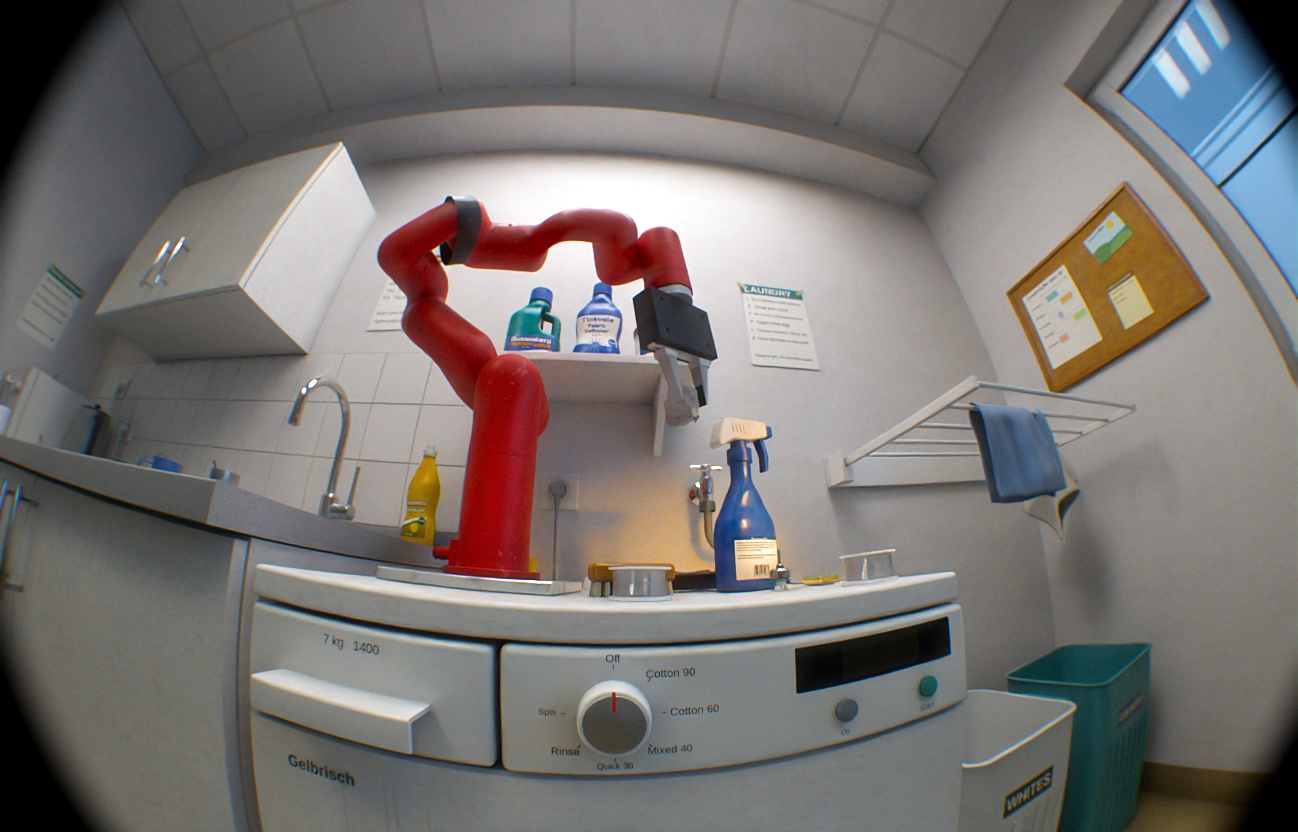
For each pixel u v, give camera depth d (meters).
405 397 0.880
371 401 0.861
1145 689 0.420
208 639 0.180
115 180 0.560
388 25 0.881
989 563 0.913
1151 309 0.587
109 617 0.144
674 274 0.580
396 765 0.177
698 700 0.222
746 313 1.123
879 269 1.324
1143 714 0.395
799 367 1.072
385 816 0.157
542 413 0.590
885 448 1.013
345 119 1.105
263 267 0.660
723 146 1.389
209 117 0.872
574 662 0.223
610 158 1.379
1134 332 0.651
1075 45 0.555
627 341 1.034
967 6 0.790
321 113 1.128
